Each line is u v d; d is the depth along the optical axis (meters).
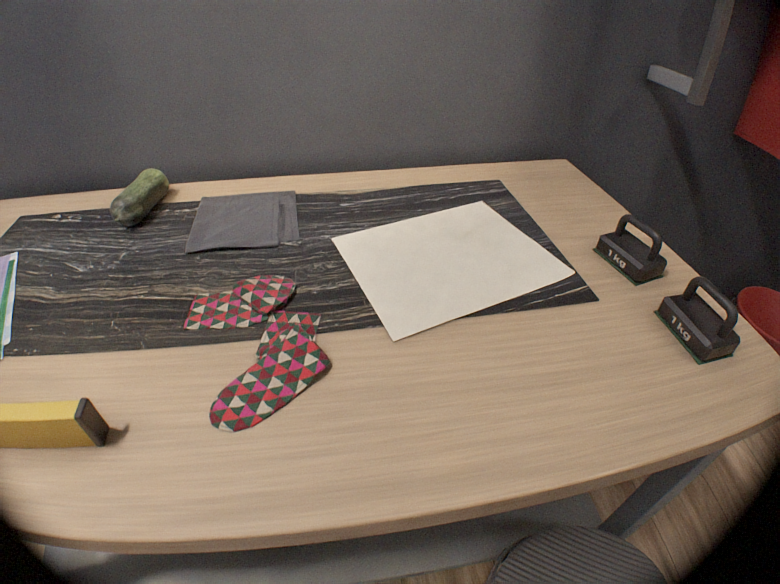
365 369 0.429
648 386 0.402
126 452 0.346
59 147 0.730
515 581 0.554
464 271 0.555
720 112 0.891
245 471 0.338
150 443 0.355
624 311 0.494
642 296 0.515
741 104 0.885
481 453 0.352
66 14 0.607
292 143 0.798
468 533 0.735
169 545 0.292
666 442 0.349
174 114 0.733
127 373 0.419
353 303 0.505
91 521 0.292
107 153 0.753
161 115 0.730
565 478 0.330
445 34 0.722
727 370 0.410
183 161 0.786
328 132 0.796
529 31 0.736
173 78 0.697
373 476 0.337
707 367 0.416
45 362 0.424
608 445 0.352
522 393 0.403
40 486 0.310
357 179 0.789
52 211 0.696
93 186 0.785
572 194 0.740
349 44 0.710
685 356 0.431
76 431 0.331
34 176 0.752
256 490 0.325
